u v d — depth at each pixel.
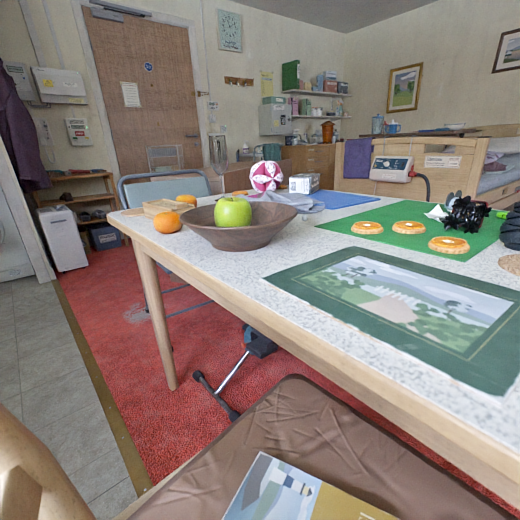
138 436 0.993
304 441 0.469
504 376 0.238
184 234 0.664
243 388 1.172
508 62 3.087
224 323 1.601
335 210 0.826
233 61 3.345
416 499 0.390
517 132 3.184
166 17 2.803
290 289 0.392
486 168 2.495
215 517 0.379
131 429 1.019
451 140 1.789
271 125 3.630
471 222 0.578
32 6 2.260
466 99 3.431
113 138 2.814
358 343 0.290
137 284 2.092
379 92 4.142
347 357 0.276
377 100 4.194
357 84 4.346
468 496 0.392
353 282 0.404
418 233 0.598
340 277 0.420
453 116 3.569
